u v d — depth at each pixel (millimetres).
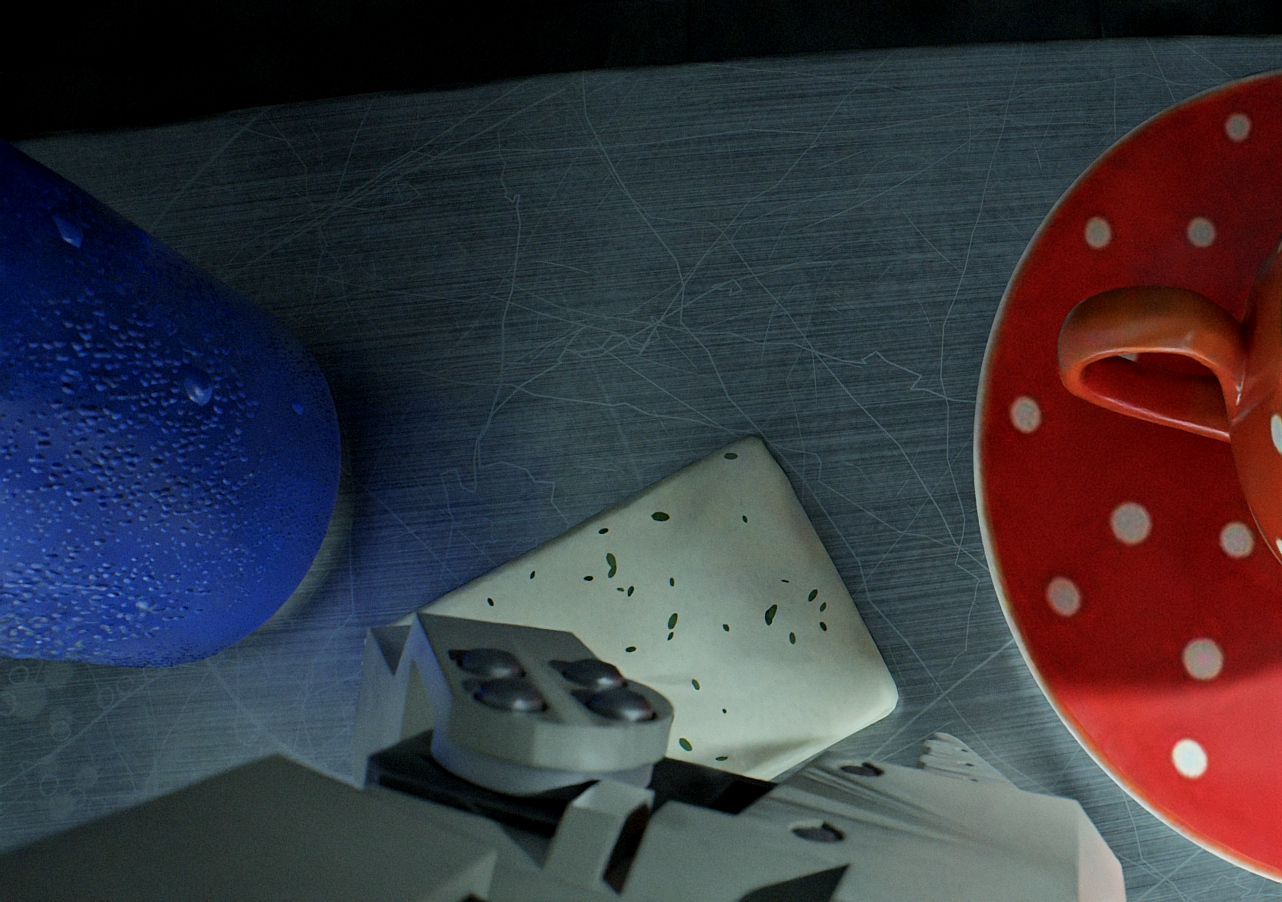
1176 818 176
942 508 203
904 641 195
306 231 189
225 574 144
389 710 110
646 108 211
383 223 193
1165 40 241
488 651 96
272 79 1034
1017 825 104
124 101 987
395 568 178
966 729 194
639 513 182
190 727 161
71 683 157
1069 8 1266
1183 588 198
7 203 100
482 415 189
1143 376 179
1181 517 203
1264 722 194
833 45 1190
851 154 218
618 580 179
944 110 225
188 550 134
